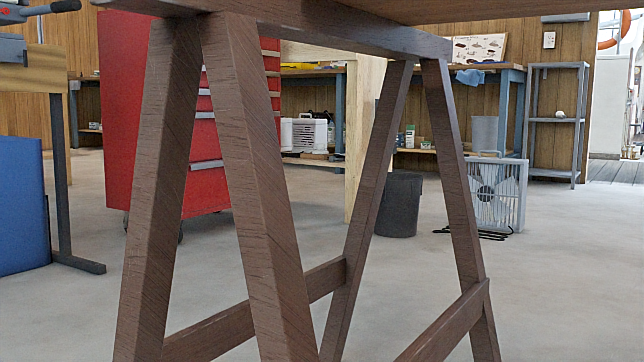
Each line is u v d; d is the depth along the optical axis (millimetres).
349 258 1073
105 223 2532
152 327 607
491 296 1616
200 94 2055
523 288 1689
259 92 488
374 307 1519
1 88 1615
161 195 553
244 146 469
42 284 1682
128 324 595
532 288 1690
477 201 2563
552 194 3487
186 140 558
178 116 538
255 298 483
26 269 1809
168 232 580
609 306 1544
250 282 484
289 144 3145
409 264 1931
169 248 589
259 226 470
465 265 939
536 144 4110
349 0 639
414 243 2223
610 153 5796
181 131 548
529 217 2763
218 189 2236
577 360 1215
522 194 2390
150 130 536
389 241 2252
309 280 965
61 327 1364
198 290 1642
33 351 1232
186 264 1904
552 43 3924
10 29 5824
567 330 1376
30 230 1809
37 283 1691
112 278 1746
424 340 700
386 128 993
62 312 1461
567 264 1950
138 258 571
